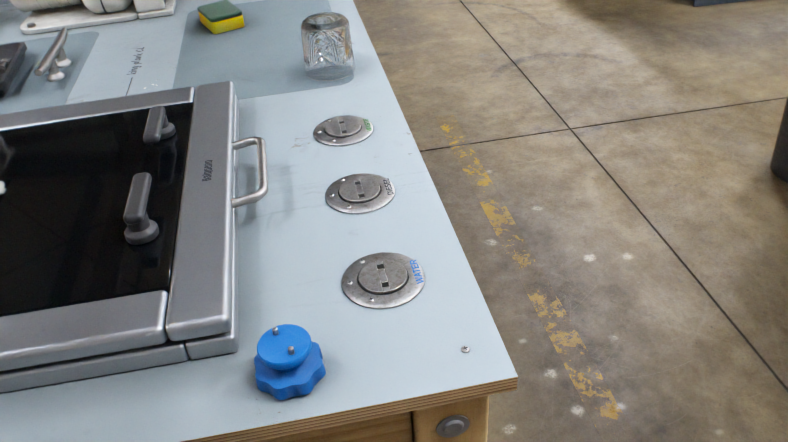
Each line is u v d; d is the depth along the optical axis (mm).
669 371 1539
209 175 754
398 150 864
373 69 1075
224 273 614
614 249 1906
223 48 1190
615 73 2846
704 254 1864
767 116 2478
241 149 890
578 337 1642
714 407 1450
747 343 1596
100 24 1342
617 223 2002
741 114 2501
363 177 809
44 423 541
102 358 568
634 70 2860
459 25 3402
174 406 549
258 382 548
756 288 1741
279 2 1381
